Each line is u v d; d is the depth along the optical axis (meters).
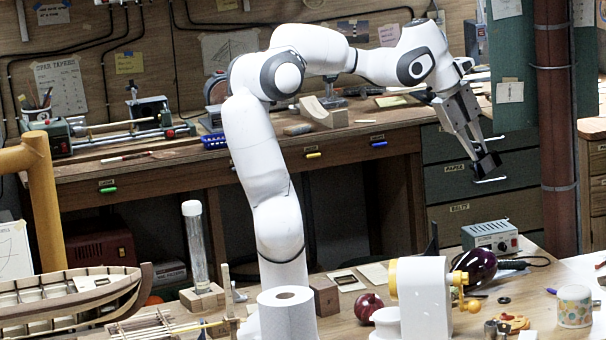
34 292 3.476
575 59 4.195
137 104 5.330
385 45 5.899
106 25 5.507
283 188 3.574
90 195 5.059
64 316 3.514
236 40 5.690
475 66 5.846
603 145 5.380
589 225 5.484
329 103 5.575
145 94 5.631
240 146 3.466
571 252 4.319
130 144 5.241
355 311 3.790
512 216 5.633
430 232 5.535
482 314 3.820
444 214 5.533
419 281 3.589
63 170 5.058
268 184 3.548
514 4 4.128
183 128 5.331
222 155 5.164
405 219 5.753
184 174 5.150
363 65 3.760
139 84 5.612
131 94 5.613
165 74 5.635
